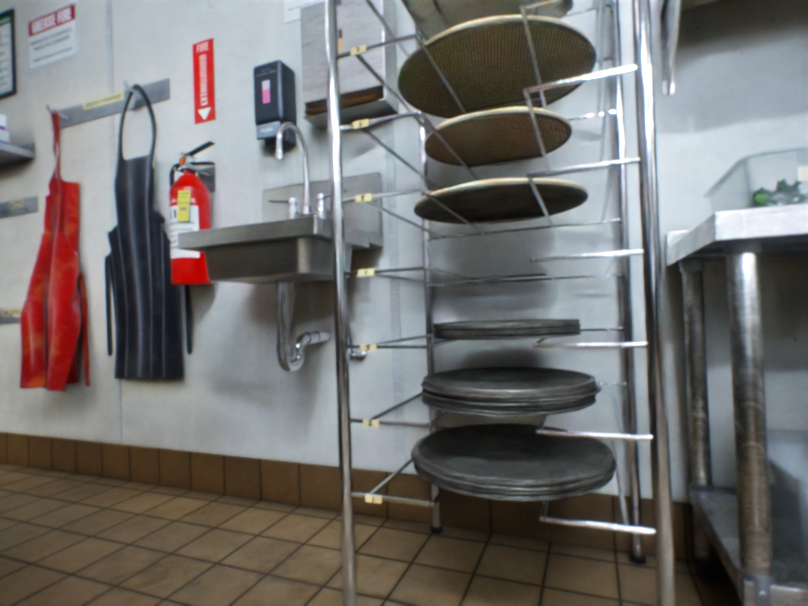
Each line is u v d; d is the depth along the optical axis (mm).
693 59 1138
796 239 770
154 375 1713
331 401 1513
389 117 826
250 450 1634
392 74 1387
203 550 1268
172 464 1755
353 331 1484
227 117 1675
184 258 1565
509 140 970
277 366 1592
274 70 1488
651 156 666
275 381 1595
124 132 1870
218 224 1690
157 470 1783
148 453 1801
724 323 1113
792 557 771
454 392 873
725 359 1112
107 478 1883
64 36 2005
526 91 739
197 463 1709
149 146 1819
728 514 935
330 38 863
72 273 1891
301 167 1558
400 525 1377
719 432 1117
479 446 1006
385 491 1428
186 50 1749
